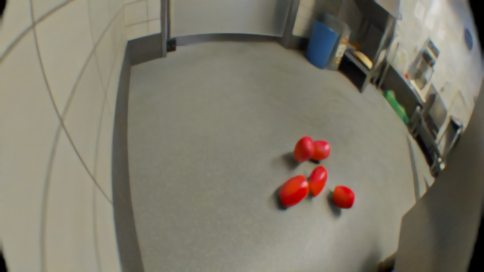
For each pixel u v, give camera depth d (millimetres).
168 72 542
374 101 1090
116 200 171
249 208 305
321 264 246
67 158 68
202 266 221
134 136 341
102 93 181
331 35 816
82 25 96
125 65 405
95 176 121
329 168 417
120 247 134
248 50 825
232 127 434
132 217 223
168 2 517
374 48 1753
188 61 618
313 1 884
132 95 428
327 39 841
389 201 375
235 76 610
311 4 894
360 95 989
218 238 257
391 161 549
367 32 1759
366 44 1880
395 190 419
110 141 198
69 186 65
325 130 532
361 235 290
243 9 738
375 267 227
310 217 313
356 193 376
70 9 60
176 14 570
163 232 237
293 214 312
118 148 238
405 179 492
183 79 529
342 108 701
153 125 377
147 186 279
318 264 246
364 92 1110
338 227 302
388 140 690
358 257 252
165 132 373
